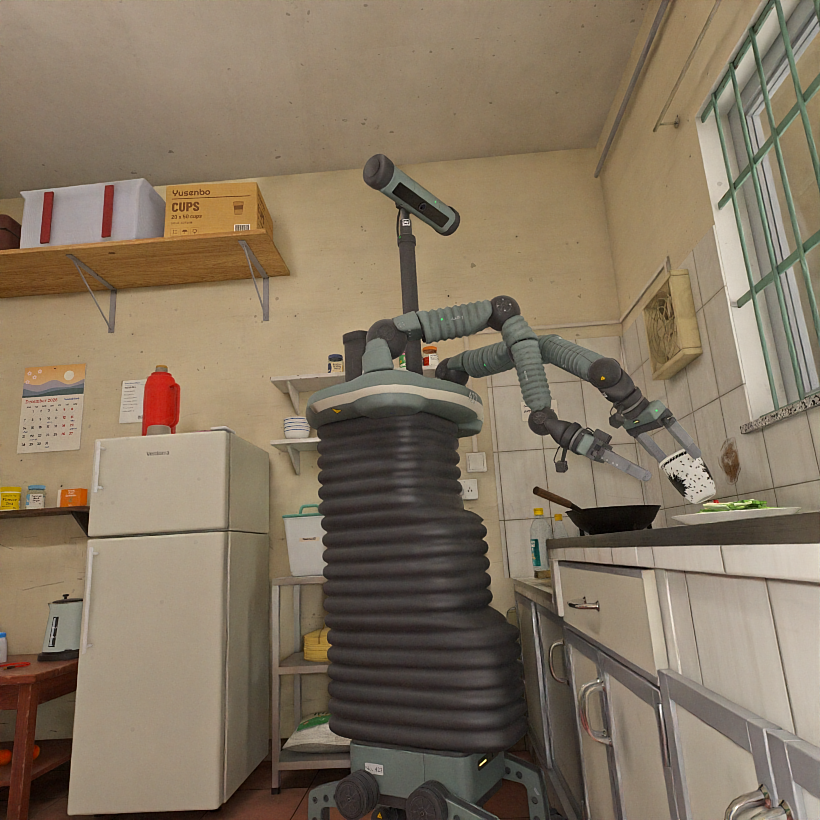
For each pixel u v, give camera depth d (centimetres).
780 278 166.7
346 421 160.6
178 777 187.7
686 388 205.0
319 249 290.9
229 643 203.3
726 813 55.4
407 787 138.4
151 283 288.8
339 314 282.4
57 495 270.8
